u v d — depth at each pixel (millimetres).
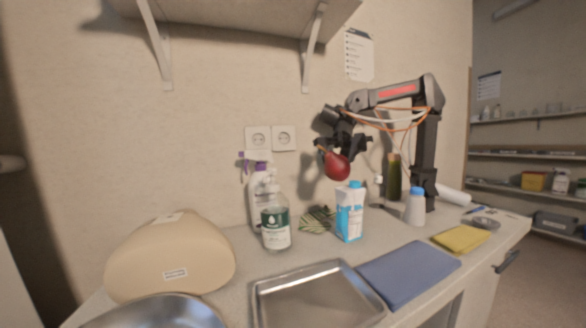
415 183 518
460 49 847
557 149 1230
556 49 1179
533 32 1280
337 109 476
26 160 304
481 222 380
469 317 419
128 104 369
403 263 292
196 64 415
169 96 401
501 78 1532
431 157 488
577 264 1002
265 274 300
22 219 311
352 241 397
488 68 1618
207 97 437
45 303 340
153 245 214
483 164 1768
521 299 828
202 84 427
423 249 322
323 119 499
